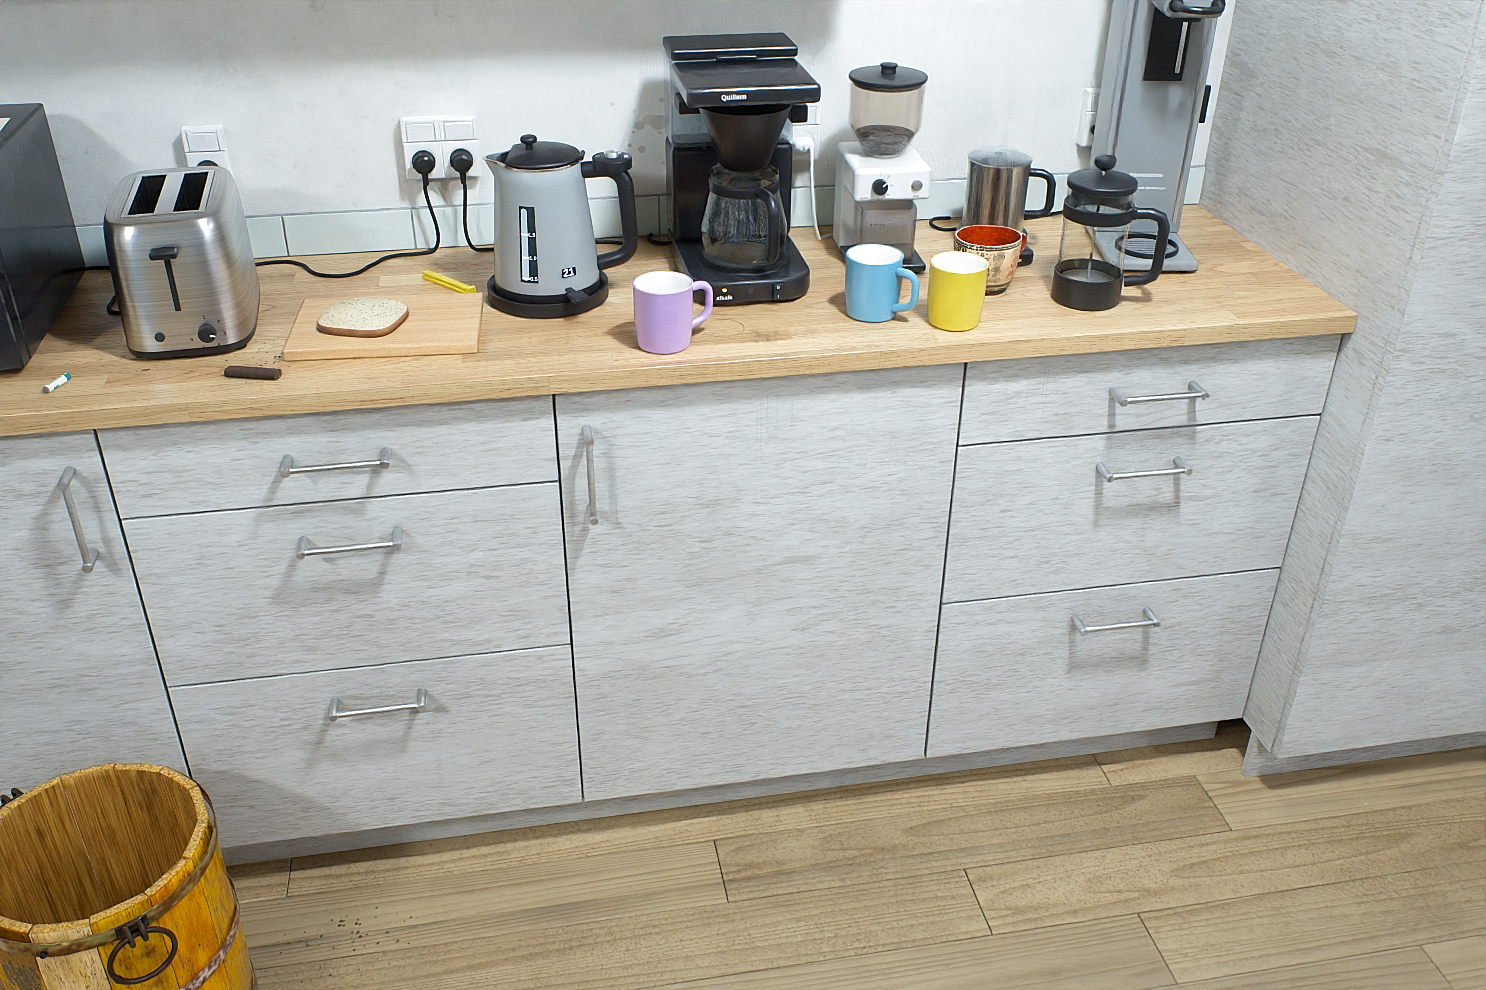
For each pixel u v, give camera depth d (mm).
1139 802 2355
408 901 2149
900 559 2066
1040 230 2266
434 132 2063
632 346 1851
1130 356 1954
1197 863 2233
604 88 2097
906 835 2283
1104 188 1877
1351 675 2231
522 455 1849
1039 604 2166
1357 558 2096
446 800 2142
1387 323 1908
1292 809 2344
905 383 1906
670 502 1933
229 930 1843
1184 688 2329
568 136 2125
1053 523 2086
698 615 2047
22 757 1947
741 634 2082
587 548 1947
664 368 1799
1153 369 1974
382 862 2220
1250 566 2211
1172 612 2231
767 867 2218
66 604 1833
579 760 2178
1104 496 2078
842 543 2029
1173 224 2187
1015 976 2033
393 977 2022
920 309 1971
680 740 2170
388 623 1948
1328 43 1983
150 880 1982
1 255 1695
